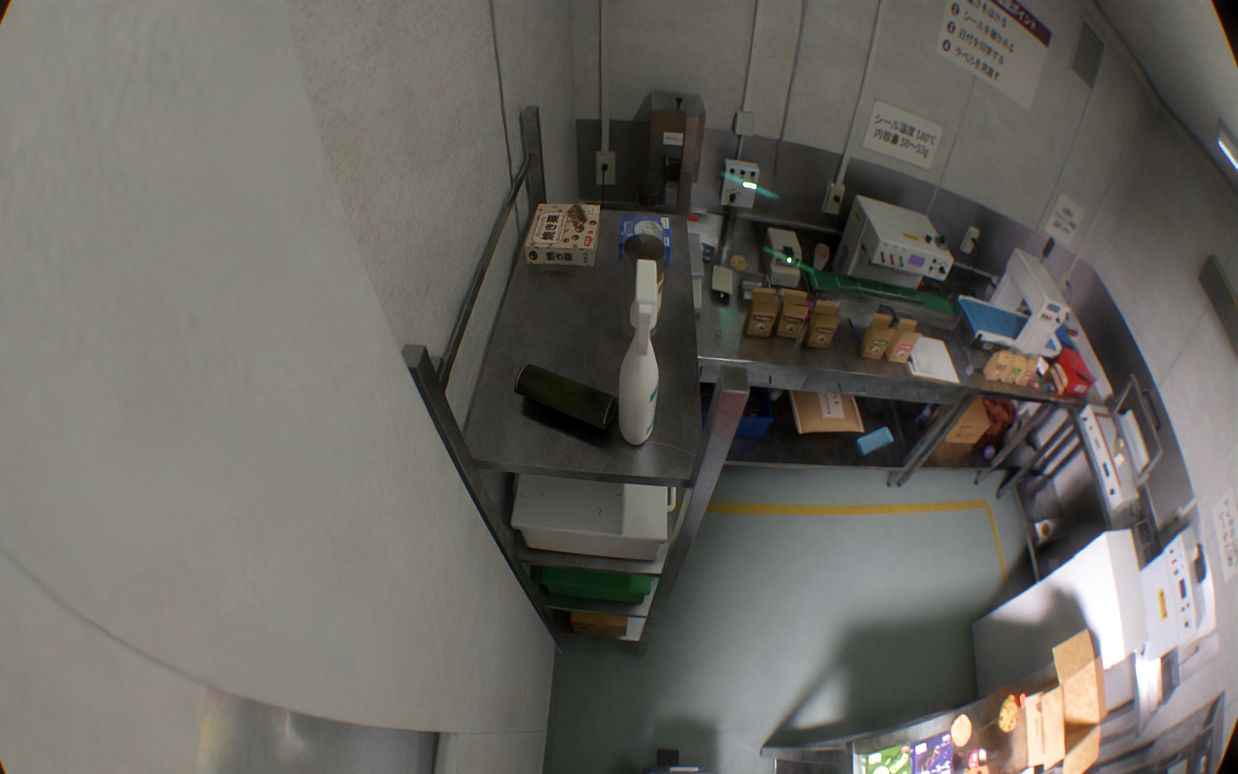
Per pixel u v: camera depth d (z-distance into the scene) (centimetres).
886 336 138.9
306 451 25.1
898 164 147.6
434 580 47.5
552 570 117.4
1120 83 60.7
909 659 156.8
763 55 129.9
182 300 13.4
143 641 9.3
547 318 78.2
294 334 23.3
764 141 154.6
